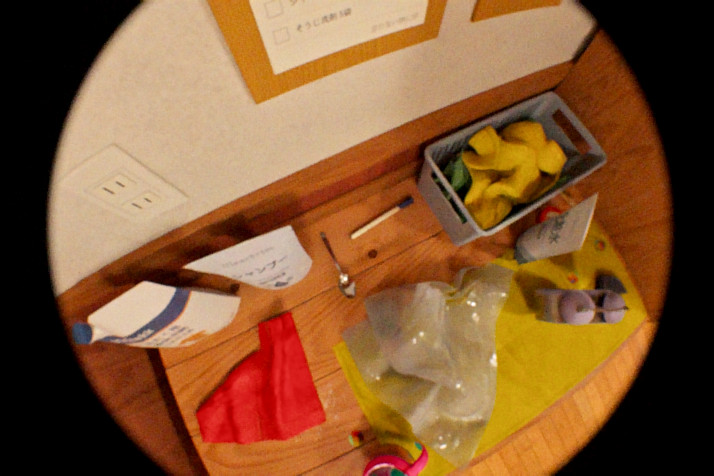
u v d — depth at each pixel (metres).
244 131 0.269
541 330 0.469
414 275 0.502
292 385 0.445
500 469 1.049
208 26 0.165
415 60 0.291
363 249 0.517
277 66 0.213
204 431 0.415
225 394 0.430
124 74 0.160
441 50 0.294
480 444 0.415
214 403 0.423
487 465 1.058
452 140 0.449
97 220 0.262
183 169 0.271
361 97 0.307
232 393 0.427
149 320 0.295
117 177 0.221
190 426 0.423
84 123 0.169
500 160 0.446
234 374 0.441
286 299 0.490
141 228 0.316
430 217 0.535
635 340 1.195
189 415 0.429
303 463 0.410
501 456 1.068
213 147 0.266
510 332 0.469
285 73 0.224
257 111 0.254
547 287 0.492
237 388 0.433
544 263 0.506
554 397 0.434
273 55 0.203
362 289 0.495
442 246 0.518
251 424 0.423
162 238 0.349
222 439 0.417
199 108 0.219
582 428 1.081
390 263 0.509
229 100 0.228
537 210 0.539
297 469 0.406
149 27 0.143
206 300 0.379
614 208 0.489
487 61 0.351
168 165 0.255
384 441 0.420
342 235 0.525
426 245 0.519
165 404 0.499
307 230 0.529
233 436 0.417
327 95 0.280
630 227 0.469
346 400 0.441
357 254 0.514
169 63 0.172
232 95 0.225
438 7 0.230
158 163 0.246
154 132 0.215
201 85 0.201
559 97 0.468
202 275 0.497
